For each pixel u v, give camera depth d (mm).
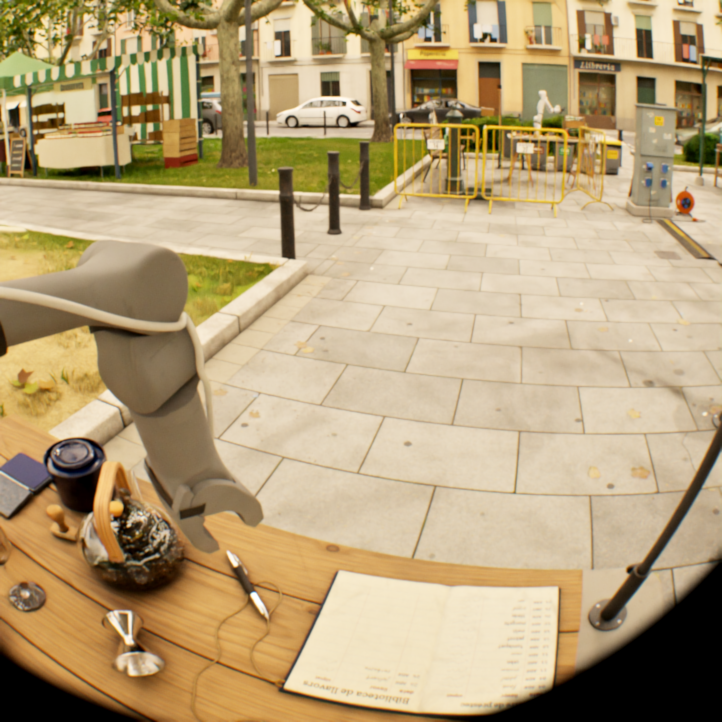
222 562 539
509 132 8790
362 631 408
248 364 2509
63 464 600
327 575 517
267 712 289
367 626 416
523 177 8011
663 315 2598
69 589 442
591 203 5908
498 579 469
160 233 5117
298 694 317
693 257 3554
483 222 5201
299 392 2240
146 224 5511
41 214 6128
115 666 312
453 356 2494
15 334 243
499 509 1365
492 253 4156
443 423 1924
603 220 5035
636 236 4343
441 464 1660
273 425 1980
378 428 1933
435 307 3138
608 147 8057
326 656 371
